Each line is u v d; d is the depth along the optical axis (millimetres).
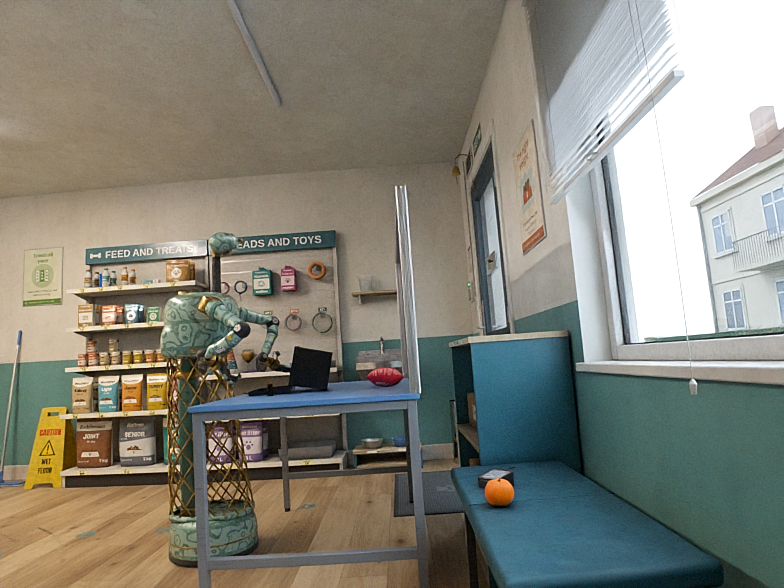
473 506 1301
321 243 4224
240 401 1808
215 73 2813
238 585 1891
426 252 4294
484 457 1775
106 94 2922
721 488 981
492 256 3224
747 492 901
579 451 1773
